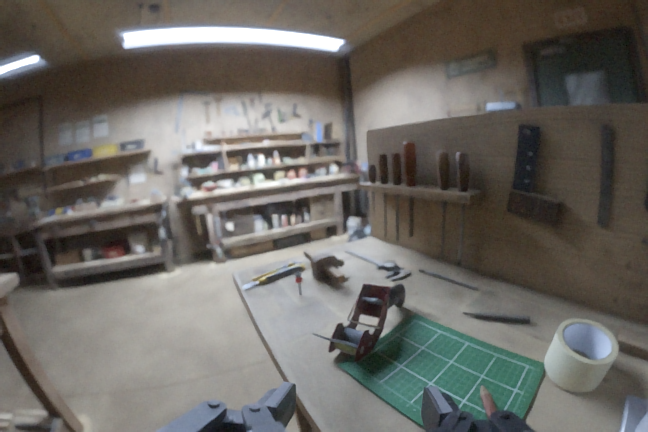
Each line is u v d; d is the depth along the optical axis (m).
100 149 2.417
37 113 2.014
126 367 1.138
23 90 1.817
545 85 1.528
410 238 0.709
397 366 0.293
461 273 0.528
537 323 0.299
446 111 2.542
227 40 2.278
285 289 0.554
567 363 0.170
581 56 1.151
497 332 0.313
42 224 1.826
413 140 0.645
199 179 3.277
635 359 0.130
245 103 3.453
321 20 2.714
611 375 0.138
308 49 3.615
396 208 0.690
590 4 0.886
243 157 3.530
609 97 1.038
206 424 0.071
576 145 0.292
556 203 0.330
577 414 0.124
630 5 0.574
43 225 1.852
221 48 3.145
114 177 2.575
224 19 2.388
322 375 0.297
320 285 0.563
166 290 2.242
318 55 3.846
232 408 0.971
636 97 0.827
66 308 1.659
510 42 1.688
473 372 0.249
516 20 1.550
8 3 0.654
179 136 3.088
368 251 0.742
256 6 2.240
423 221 0.657
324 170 3.702
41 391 0.477
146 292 2.176
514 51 1.685
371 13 2.559
